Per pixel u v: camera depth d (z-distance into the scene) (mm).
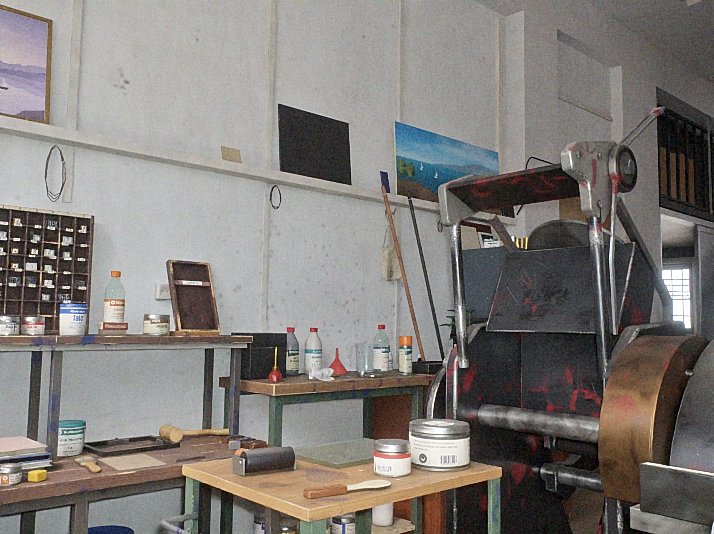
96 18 2708
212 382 2891
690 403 1385
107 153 2707
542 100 4642
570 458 2134
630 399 1382
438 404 1866
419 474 1314
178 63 2943
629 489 1357
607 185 1571
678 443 1350
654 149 5806
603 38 5293
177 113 2926
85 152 2647
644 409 1352
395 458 1284
